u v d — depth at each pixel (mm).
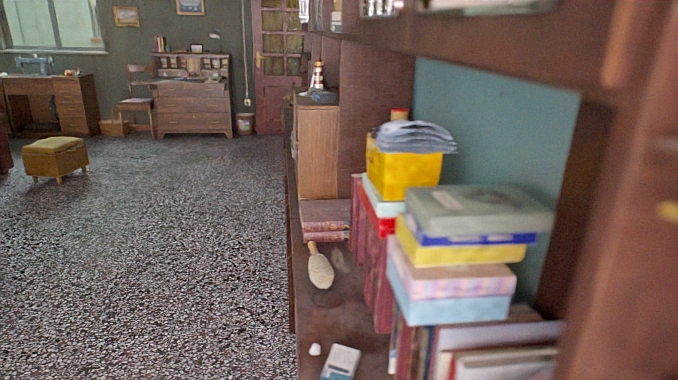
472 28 441
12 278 2517
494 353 639
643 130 259
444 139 922
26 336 2064
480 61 426
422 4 586
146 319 2208
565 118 749
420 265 699
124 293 2412
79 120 5376
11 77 5105
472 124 1112
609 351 322
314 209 1590
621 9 249
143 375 1859
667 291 309
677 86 252
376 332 1083
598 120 648
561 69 304
